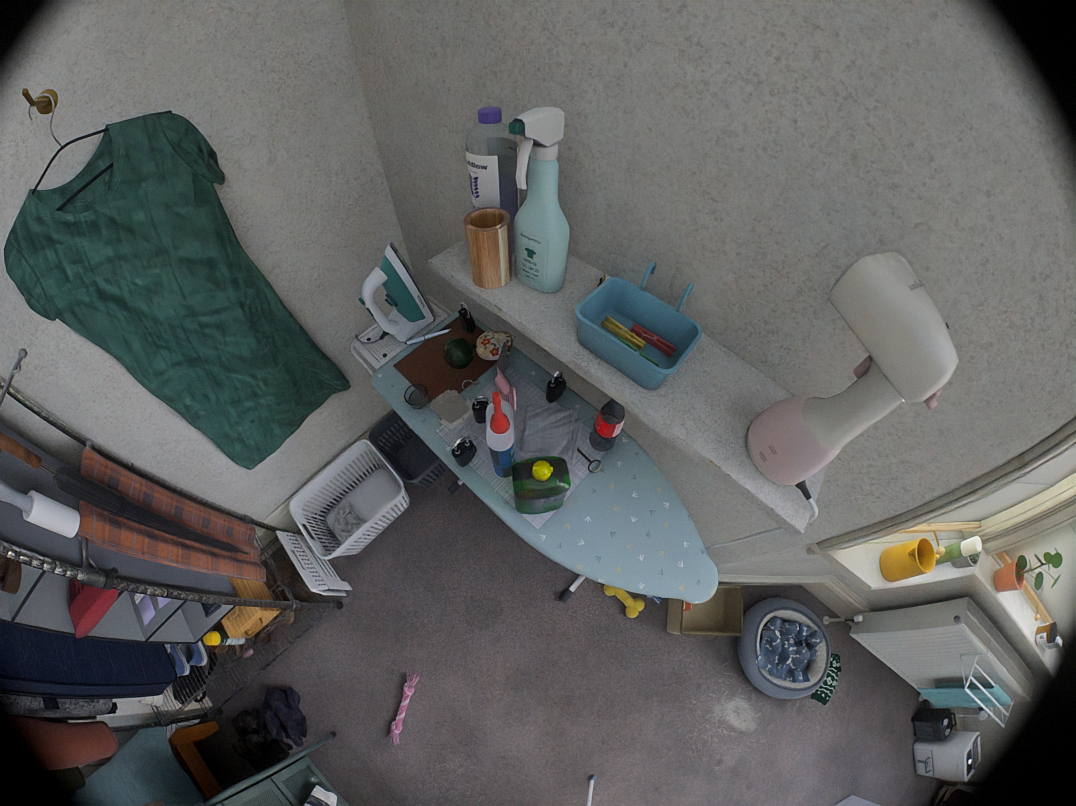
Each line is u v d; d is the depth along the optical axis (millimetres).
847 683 988
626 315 520
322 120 664
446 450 791
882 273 197
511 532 1493
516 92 452
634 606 1270
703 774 891
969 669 491
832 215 280
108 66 249
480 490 741
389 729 1038
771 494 377
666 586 625
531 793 906
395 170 836
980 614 496
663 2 244
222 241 597
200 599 606
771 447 362
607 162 442
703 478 756
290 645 1135
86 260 376
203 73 405
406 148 737
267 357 841
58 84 186
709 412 441
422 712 1087
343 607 1302
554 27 339
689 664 1163
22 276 267
